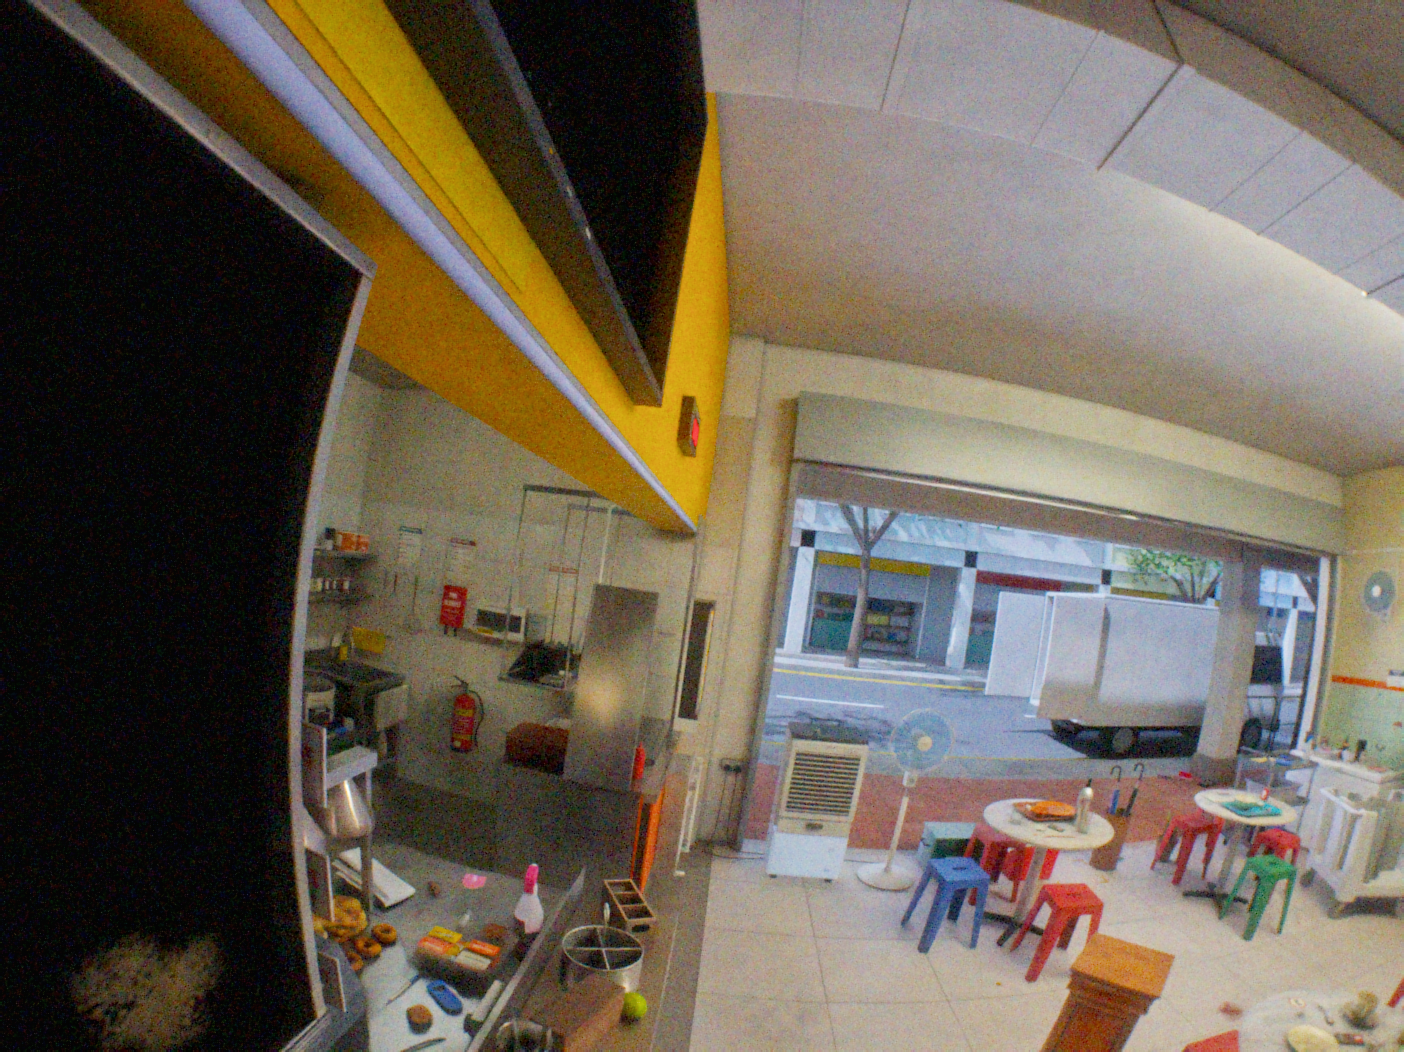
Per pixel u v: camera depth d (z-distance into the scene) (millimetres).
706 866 3500
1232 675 5112
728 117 1877
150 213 202
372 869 1290
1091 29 822
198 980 244
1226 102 821
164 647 265
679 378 1887
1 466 149
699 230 1861
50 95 115
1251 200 1092
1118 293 2394
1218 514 3540
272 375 339
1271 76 760
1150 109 968
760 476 4088
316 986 374
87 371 191
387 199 346
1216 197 1162
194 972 243
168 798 257
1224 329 2299
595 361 921
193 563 288
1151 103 951
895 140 1831
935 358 3861
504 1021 911
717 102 1797
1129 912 2597
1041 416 3939
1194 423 3682
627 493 2195
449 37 289
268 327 324
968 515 5641
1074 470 3695
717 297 2811
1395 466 2836
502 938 1306
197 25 168
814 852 3342
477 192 447
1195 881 2802
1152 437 3835
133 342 217
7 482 153
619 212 707
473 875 1605
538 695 3995
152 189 198
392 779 3961
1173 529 5388
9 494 155
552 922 1277
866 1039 1810
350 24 229
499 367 819
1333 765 2735
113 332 202
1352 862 1782
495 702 4017
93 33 117
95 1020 150
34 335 154
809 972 2347
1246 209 1139
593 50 481
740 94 1737
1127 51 835
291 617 392
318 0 197
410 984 1011
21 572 164
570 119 477
